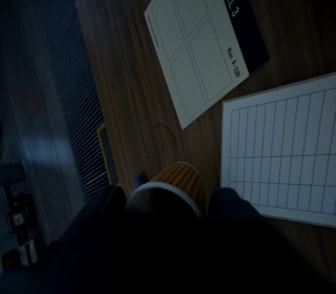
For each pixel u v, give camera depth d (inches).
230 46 6.02
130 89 9.32
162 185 2.97
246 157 6.06
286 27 5.17
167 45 7.47
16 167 131.45
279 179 5.59
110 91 10.36
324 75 4.67
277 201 5.72
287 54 5.24
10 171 127.67
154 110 8.55
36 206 129.40
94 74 11.04
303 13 4.94
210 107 6.77
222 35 6.12
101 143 65.29
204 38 6.50
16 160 141.60
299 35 5.04
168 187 2.93
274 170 5.63
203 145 7.26
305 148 5.10
